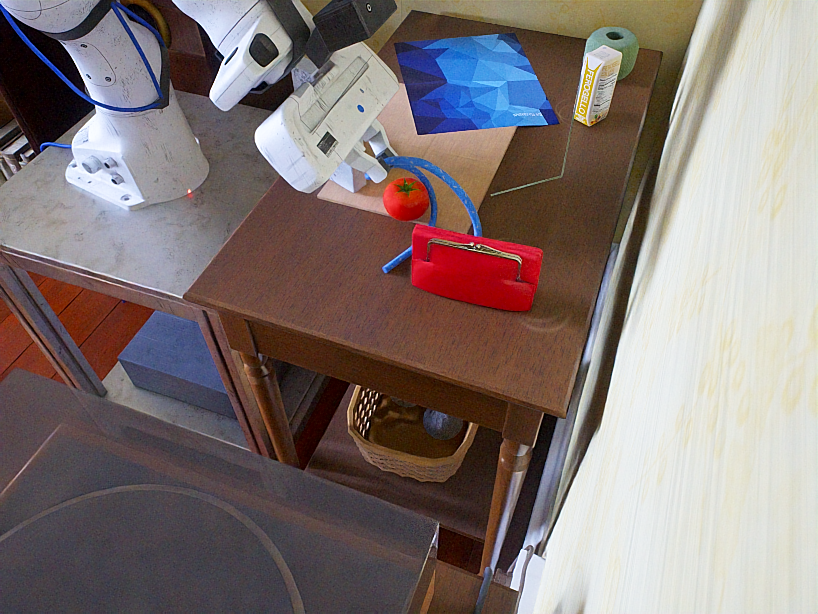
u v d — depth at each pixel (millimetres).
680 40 1124
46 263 950
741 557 170
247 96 1298
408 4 1255
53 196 1017
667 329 404
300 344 803
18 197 1016
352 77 663
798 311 180
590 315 737
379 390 815
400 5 1263
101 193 1007
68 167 1050
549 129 965
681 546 230
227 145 1099
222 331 910
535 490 1361
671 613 219
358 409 1177
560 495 993
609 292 1303
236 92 569
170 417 1313
